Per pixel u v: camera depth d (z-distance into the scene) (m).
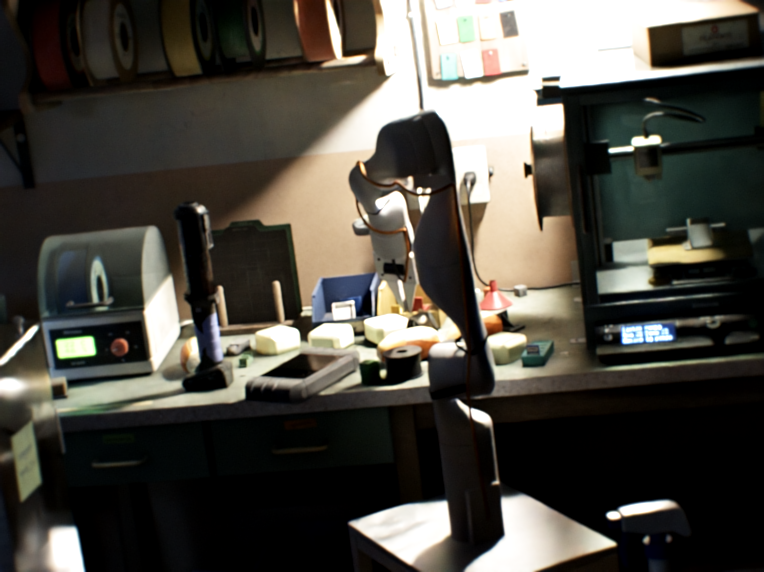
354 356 3.618
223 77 3.830
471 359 3.162
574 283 4.015
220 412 3.556
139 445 3.607
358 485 4.228
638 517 2.252
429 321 3.725
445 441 3.225
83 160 4.114
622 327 3.497
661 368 3.432
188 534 4.308
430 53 3.965
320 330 3.796
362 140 4.029
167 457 3.606
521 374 3.487
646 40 3.531
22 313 4.221
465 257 3.090
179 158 4.087
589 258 3.480
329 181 4.061
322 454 3.567
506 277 4.067
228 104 4.044
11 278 4.203
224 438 3.582
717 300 3.482
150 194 4.116
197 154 4.080
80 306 3.717
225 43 3.820
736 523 3.822
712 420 4.093
